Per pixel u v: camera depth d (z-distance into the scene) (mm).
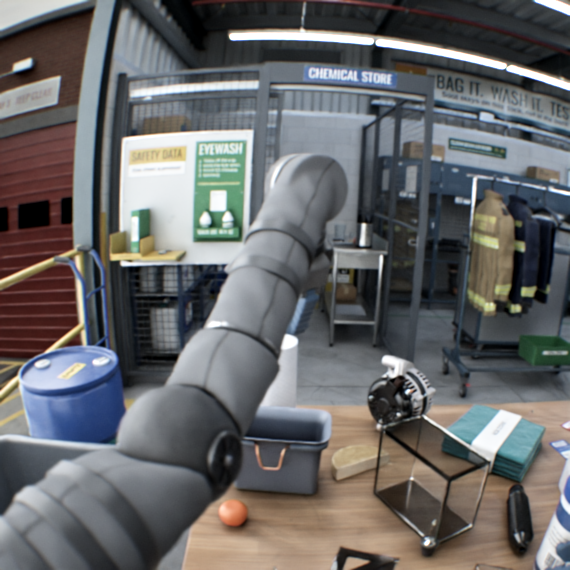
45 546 181
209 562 678
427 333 4828
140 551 228
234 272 419
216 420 315
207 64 5017
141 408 303
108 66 2265
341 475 936
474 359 4164
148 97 2552
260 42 5015
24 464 1173
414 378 1091
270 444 824
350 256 4045
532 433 1025
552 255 3183
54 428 1489
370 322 4236
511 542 728
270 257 419
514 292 3221
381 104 5206
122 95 2453
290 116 5300
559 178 5468
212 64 5033
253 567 681
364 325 4960
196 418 304
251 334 381
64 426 1499
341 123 5398
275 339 399
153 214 2777
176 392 316
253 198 2838
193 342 374
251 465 852
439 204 5309
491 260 3130
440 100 5353
